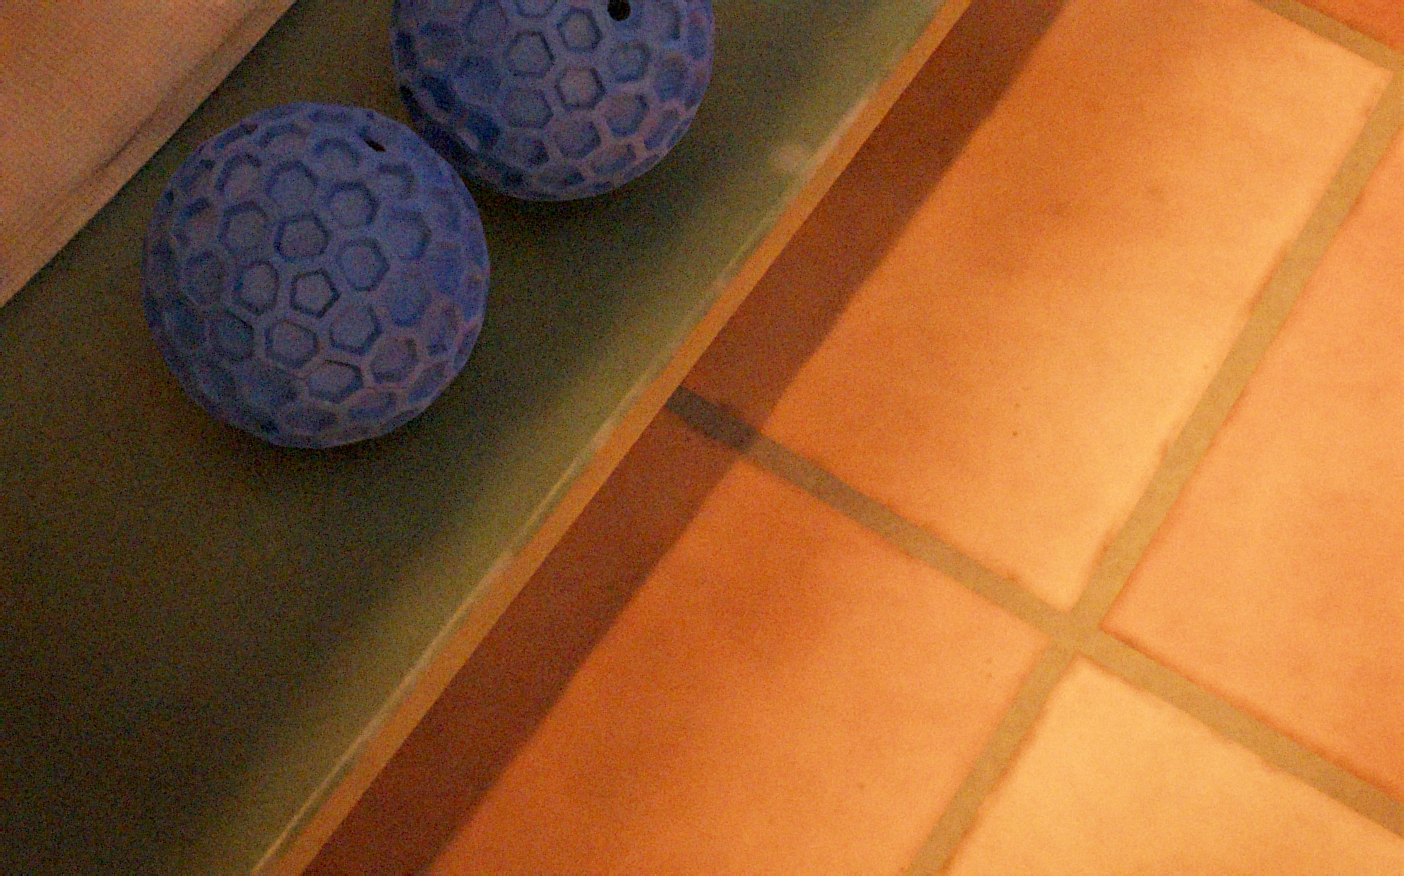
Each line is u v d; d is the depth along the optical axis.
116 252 0.506
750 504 0.709
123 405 0.483
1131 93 0.803
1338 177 0.784
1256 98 0.802
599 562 0.697
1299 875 0.640
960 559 0.700
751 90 0.534
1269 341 0.746
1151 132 0.793
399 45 0.485
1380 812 0.653
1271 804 0.653
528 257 0.506
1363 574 0.696
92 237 0.508
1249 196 0.778
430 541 0.466
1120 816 0.651
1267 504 0.710
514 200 0.515
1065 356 0.741
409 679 0.449
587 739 0.664
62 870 0.424
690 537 0.702
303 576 0.461
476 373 0.489
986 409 0.729
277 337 0.432
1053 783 0.656
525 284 0.502
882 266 0.760
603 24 0.467
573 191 0.486
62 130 0.515
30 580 0.459
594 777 0.657
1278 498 0.711
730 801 0.653
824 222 0.770
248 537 0.466
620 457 0.495
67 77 0.523
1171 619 0.687
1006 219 0.772
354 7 0.547
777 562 0.698
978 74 0.807
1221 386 0.736
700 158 0.522
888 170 0.783
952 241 0.766
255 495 0.471
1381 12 0.825
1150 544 0.703
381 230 0.436
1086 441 0.723
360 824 0.647
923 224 0.770
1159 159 0.786
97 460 0.475
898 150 0.788
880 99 0.540
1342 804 0.654
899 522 0.707
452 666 0.462
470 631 0.462
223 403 0.441
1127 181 0.781
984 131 0.793
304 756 0.438
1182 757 0.661
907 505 0.709
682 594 0.691
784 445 0.722
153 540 0.465
